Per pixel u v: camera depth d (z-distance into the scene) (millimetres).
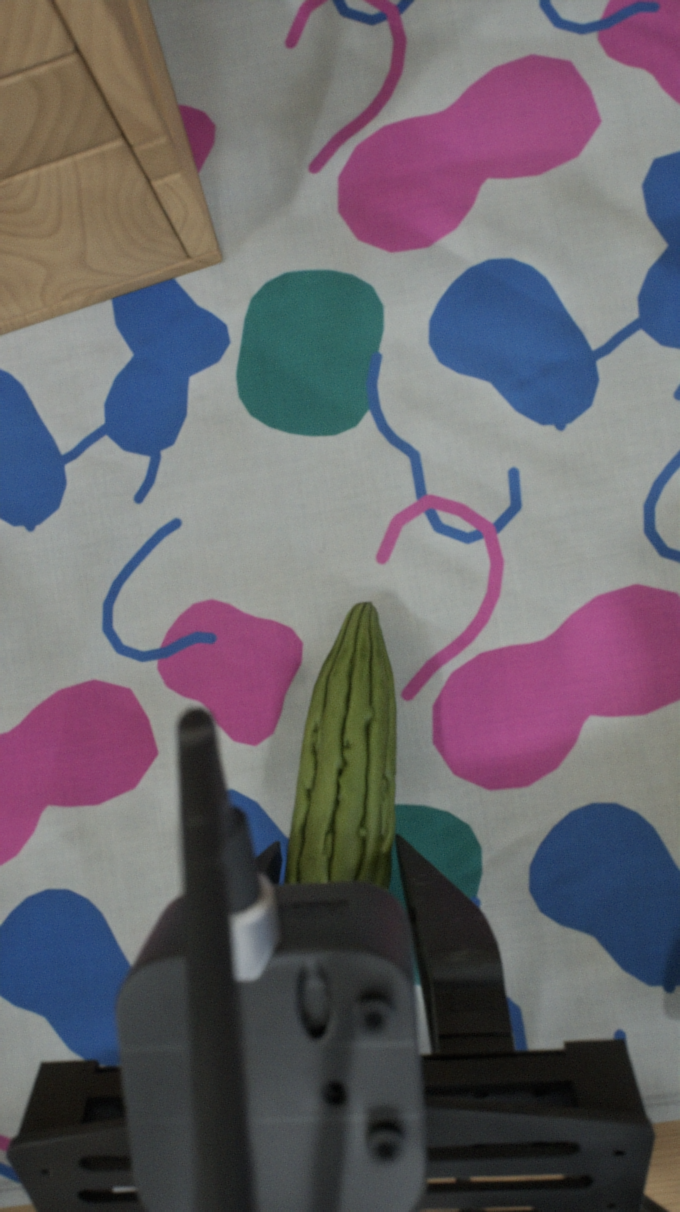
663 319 320
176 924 140
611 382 320
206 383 333
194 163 331
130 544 332
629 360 320
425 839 317
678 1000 306
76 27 208
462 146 330
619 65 326
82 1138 194
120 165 261
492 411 323
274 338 332
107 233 293
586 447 319
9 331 338
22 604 335
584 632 316
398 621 322
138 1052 131
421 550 323
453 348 326
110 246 301
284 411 330
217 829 95
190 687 327
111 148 253
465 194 329
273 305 333
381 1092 130
